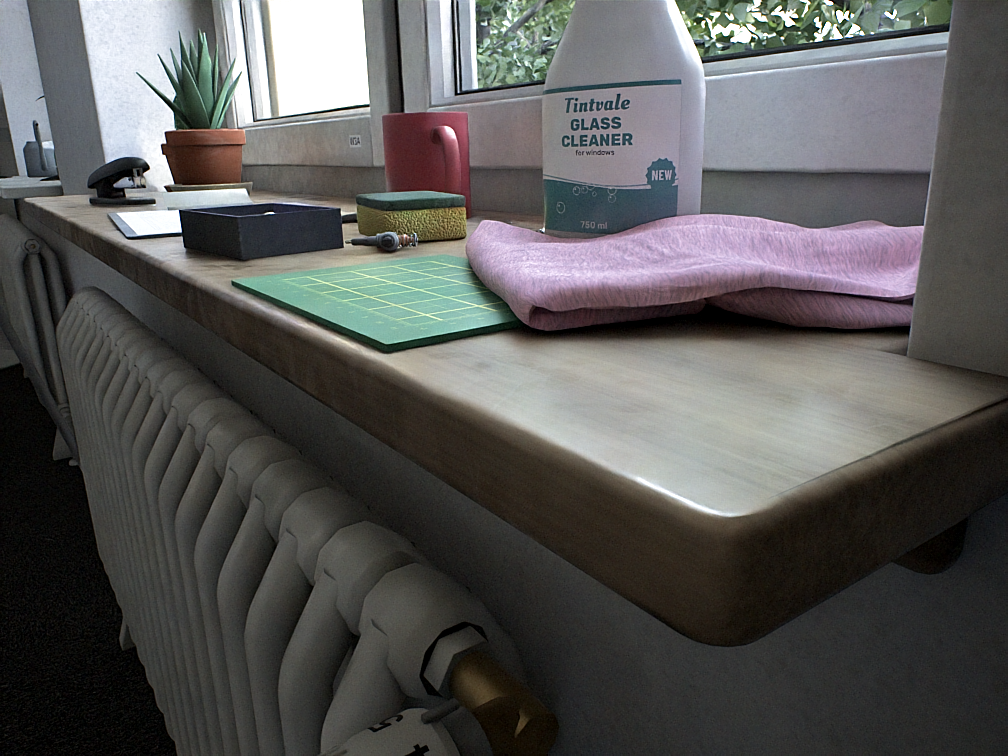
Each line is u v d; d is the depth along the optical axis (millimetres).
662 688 376
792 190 533
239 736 547
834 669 290
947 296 231
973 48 213
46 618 1555
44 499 2098
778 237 345
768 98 510
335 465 701
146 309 1350
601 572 168
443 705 299
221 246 517
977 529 237
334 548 432
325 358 283
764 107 514
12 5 3121
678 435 181
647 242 338
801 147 497
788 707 312
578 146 470
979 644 243
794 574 150
